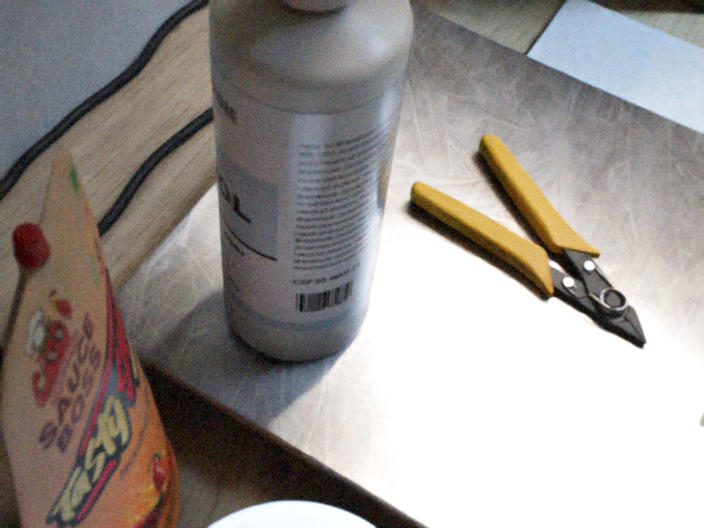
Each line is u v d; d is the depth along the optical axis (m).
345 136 0.328
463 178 0.514
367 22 0.314
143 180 0.533
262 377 0.441
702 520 0.419
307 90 0.309
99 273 0.318
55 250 0.285
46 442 0.282
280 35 0.309
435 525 0.409
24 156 0.533
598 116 0.545
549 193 0.512
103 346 0.314
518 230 0.497
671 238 0.501
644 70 0.601
